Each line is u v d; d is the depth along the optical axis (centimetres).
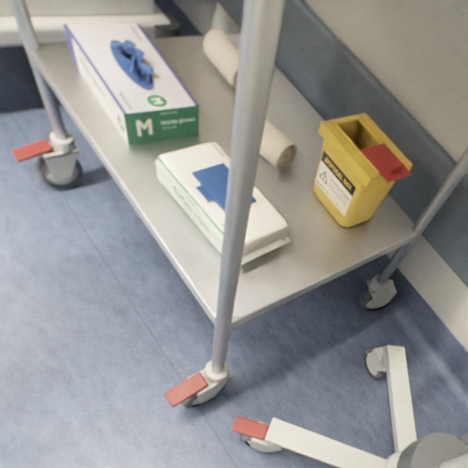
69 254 82.1
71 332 75.2
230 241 38.0
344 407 86.2
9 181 85.3
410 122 73.9
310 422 82.2
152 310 82.3
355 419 85.8
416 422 90.3
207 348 82.4
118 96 59.0
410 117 74.3
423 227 73.3
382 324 100.1
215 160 60.0
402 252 79.7
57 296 77.4
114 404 71.9
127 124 59.4
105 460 67.4
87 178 92.0
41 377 70.1
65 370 71.9
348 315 98.0
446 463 58.0
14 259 78.1
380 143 62.2
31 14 81.3
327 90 85.4
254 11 21.7
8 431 64.9
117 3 88.8
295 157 73.7
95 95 64.9
